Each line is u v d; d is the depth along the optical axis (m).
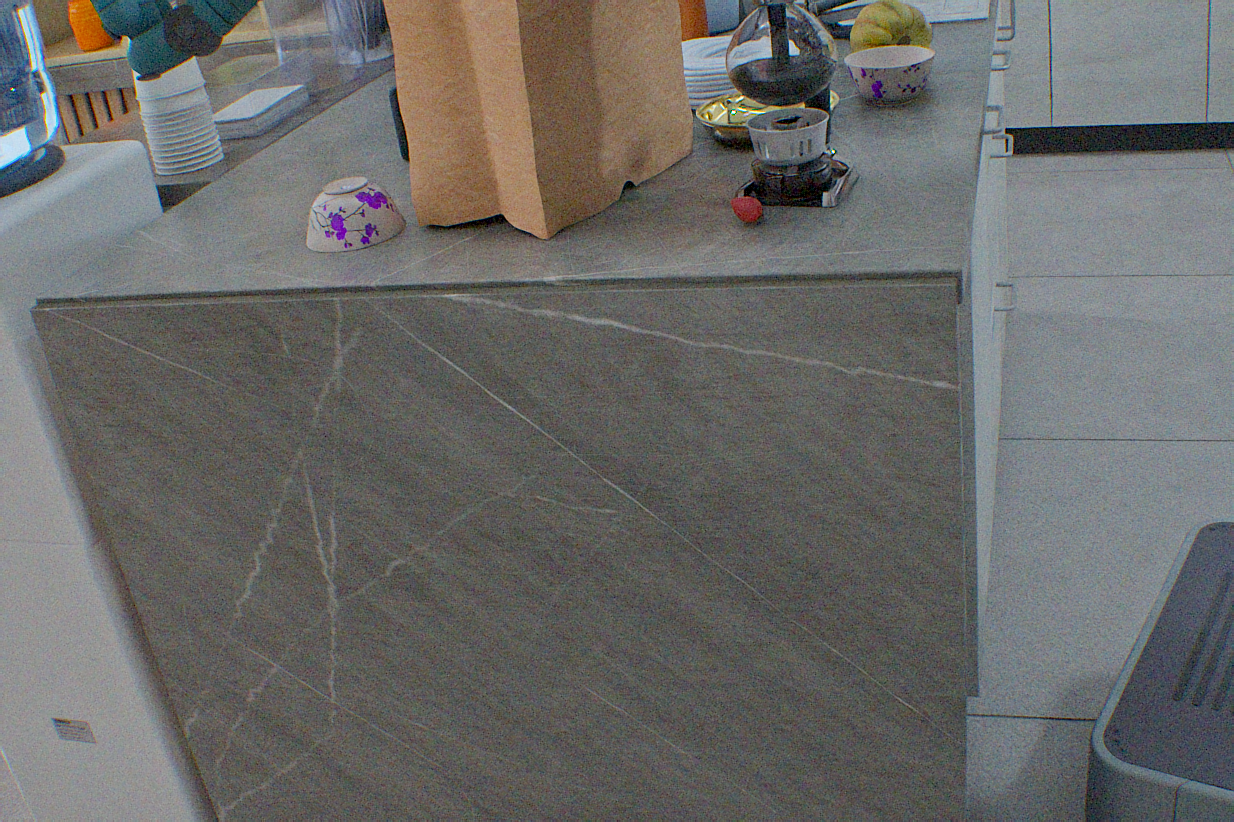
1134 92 3.863
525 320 1.118
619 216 1.227
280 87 1.902
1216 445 2.454
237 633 1.390
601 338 1.107
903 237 1.088
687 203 1.234
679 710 1.278
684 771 1.315
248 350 1.208
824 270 1.047
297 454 1.251
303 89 1.996
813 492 1.124
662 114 1.312
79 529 1.469
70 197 1.433
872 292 1.026
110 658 1.560
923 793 1.251
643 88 1.274
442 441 1.199
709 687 1.255
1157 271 3.190
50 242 1.404
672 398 1.117
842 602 1.170
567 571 1.232
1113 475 2.414
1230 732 1.402
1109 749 1.410
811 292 1.039
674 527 1.178
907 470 1.091
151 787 1.661
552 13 1.138
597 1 1.193
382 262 1.204
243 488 1.289
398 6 1.171
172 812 1.674
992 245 2.125
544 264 1.141
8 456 1.444
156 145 1.636
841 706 1.226
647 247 1.144
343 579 1.311
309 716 1.421
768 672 1.228
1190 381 2.685
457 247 1.212
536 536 1.222
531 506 1.208
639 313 1.087
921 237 1.083
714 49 1.562
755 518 1.152
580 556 1.220
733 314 1.066
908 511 1.109
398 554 1.276
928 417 1.064
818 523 1.138
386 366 1.176
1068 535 2.267
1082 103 3.921
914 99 1.452
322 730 1.427
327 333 1.176
